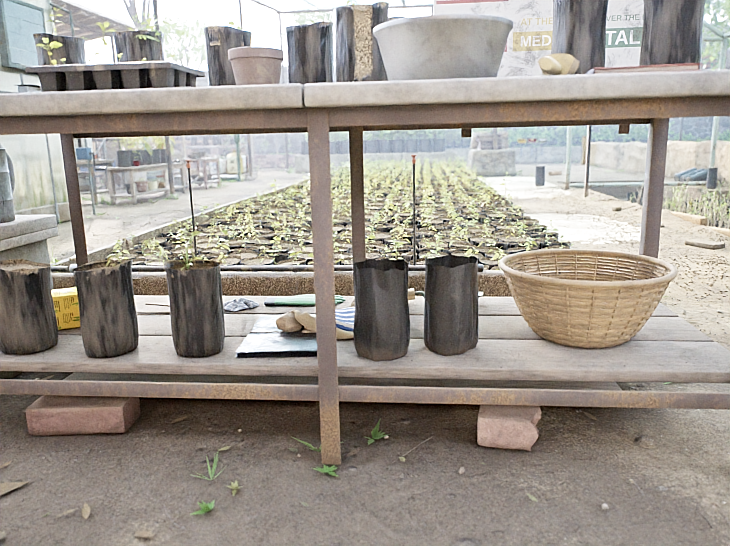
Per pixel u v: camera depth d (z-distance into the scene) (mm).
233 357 1283
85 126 1123
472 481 1160
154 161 7503
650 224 1635
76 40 1612
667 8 1229
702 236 3739
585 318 1225
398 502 1098
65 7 9206
